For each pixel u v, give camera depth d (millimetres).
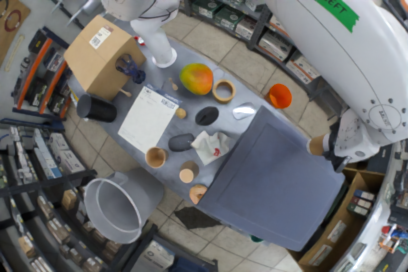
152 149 551
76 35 1218
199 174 622
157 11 307
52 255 409
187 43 1612
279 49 1326
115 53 460
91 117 476
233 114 628
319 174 377
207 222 1469
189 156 627
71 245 574
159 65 647
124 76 610
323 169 378
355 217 953
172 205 1480
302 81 1455
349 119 181
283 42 1334
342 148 182
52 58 904
